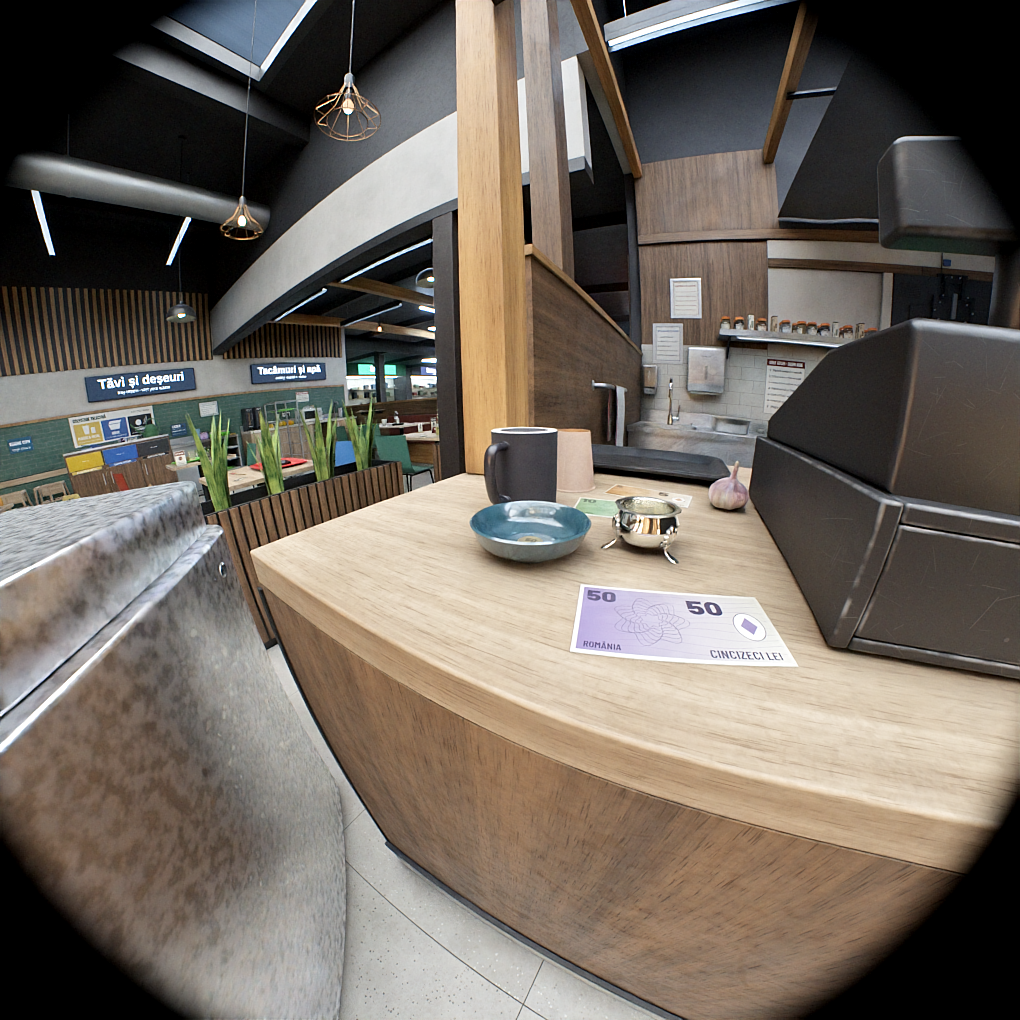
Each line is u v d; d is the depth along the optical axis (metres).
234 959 0.178
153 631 0.260
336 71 1.576
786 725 0.110
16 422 2.228
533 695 0.152
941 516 0.097
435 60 1.332
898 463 0.116
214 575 0.429
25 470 2.396
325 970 0.300
